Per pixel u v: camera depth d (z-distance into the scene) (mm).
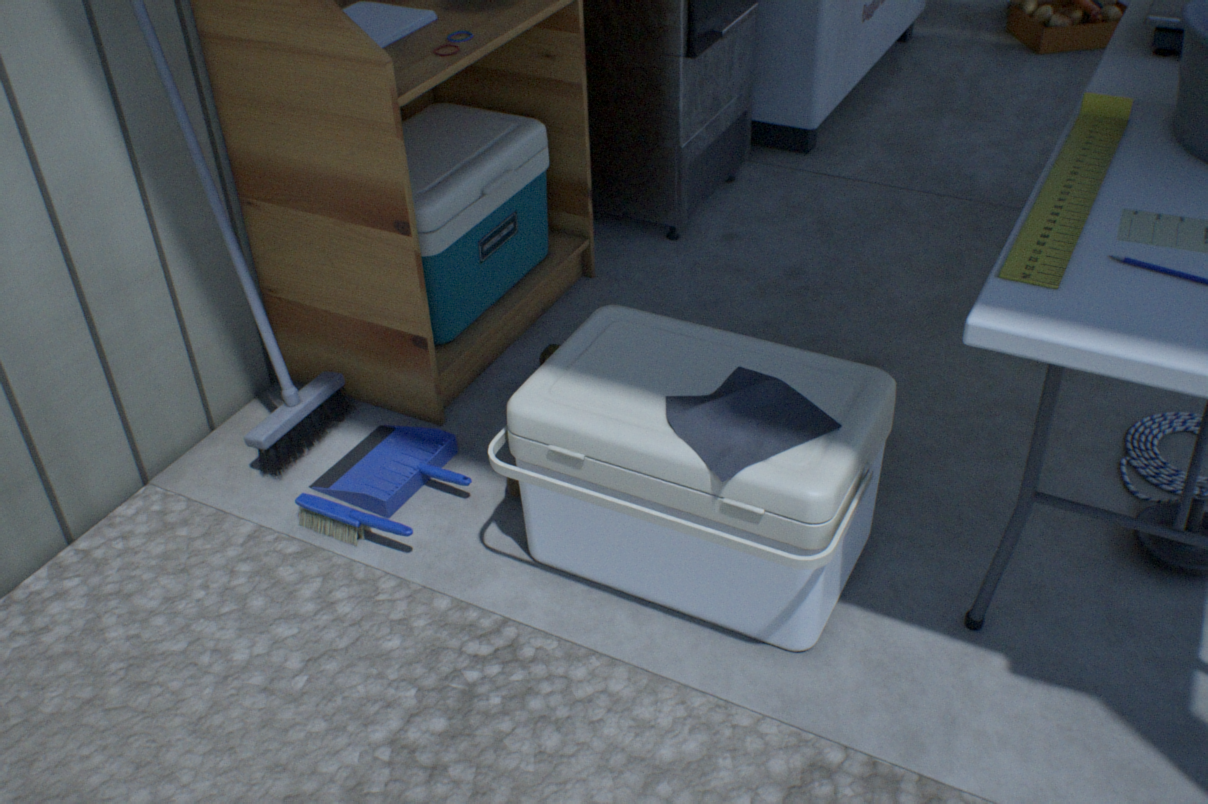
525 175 2782
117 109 2218
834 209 3423
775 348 2169
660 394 2066
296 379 2803
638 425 2000
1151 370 1480
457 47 2421
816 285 3081
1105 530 2295
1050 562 2229
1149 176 1879
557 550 2219
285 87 2307
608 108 3138
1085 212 1777
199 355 2567
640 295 3074
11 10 1981
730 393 2058
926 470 2460
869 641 2087
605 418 2015
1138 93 2150
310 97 2290
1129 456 2473
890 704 1974
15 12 1988
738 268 3168
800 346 2853
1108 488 2394
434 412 2628
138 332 2397
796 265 3170
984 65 4285
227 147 2479
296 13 2192
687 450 1936
